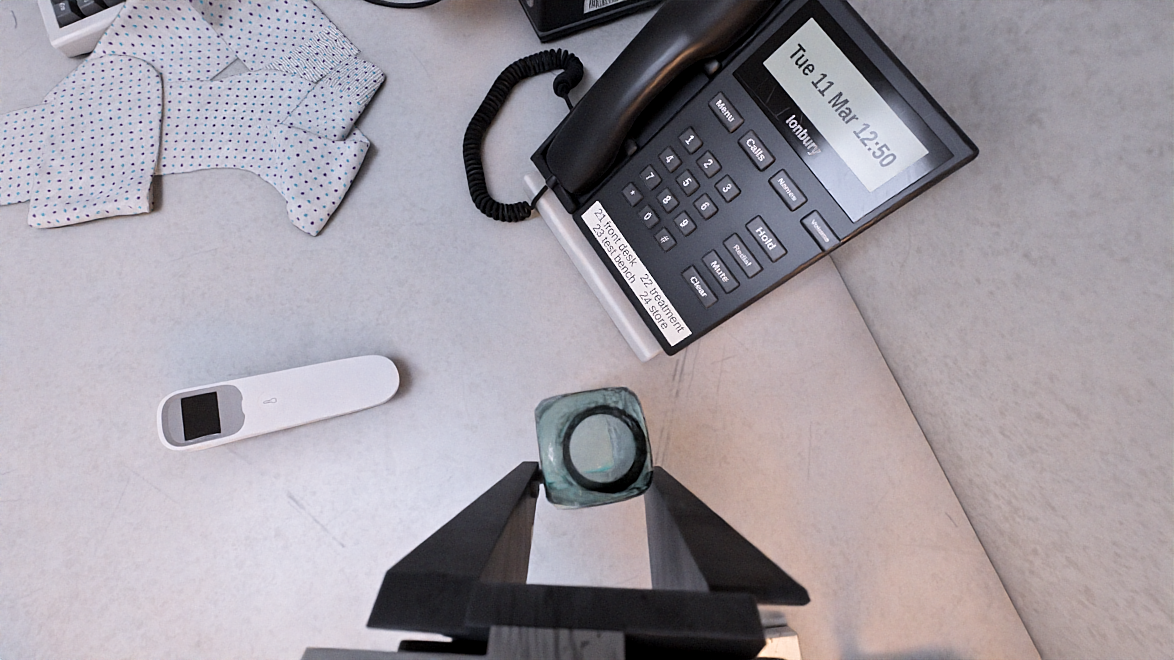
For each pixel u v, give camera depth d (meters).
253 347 0.315
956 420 0.305
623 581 0.298
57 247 0.322
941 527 0.320
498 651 0.070
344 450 0.304
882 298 0.329
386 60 0.374
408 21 0.384
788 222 0.258
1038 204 0.219
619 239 0.309
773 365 0.338
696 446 0.321
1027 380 0.253
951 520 0.321
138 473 0.293
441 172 0.355
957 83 0.234
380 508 0.298
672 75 0.259
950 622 0.306
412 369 0.319
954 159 0.219
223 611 0.279
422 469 0.305
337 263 0.333
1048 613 0.290
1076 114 0.195
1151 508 0.219
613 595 0.076
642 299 0.308
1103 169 0.193
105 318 0.313
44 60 0.353
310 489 0.297
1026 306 0.240
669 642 0.074
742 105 0.260
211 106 0.352
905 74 0.223
